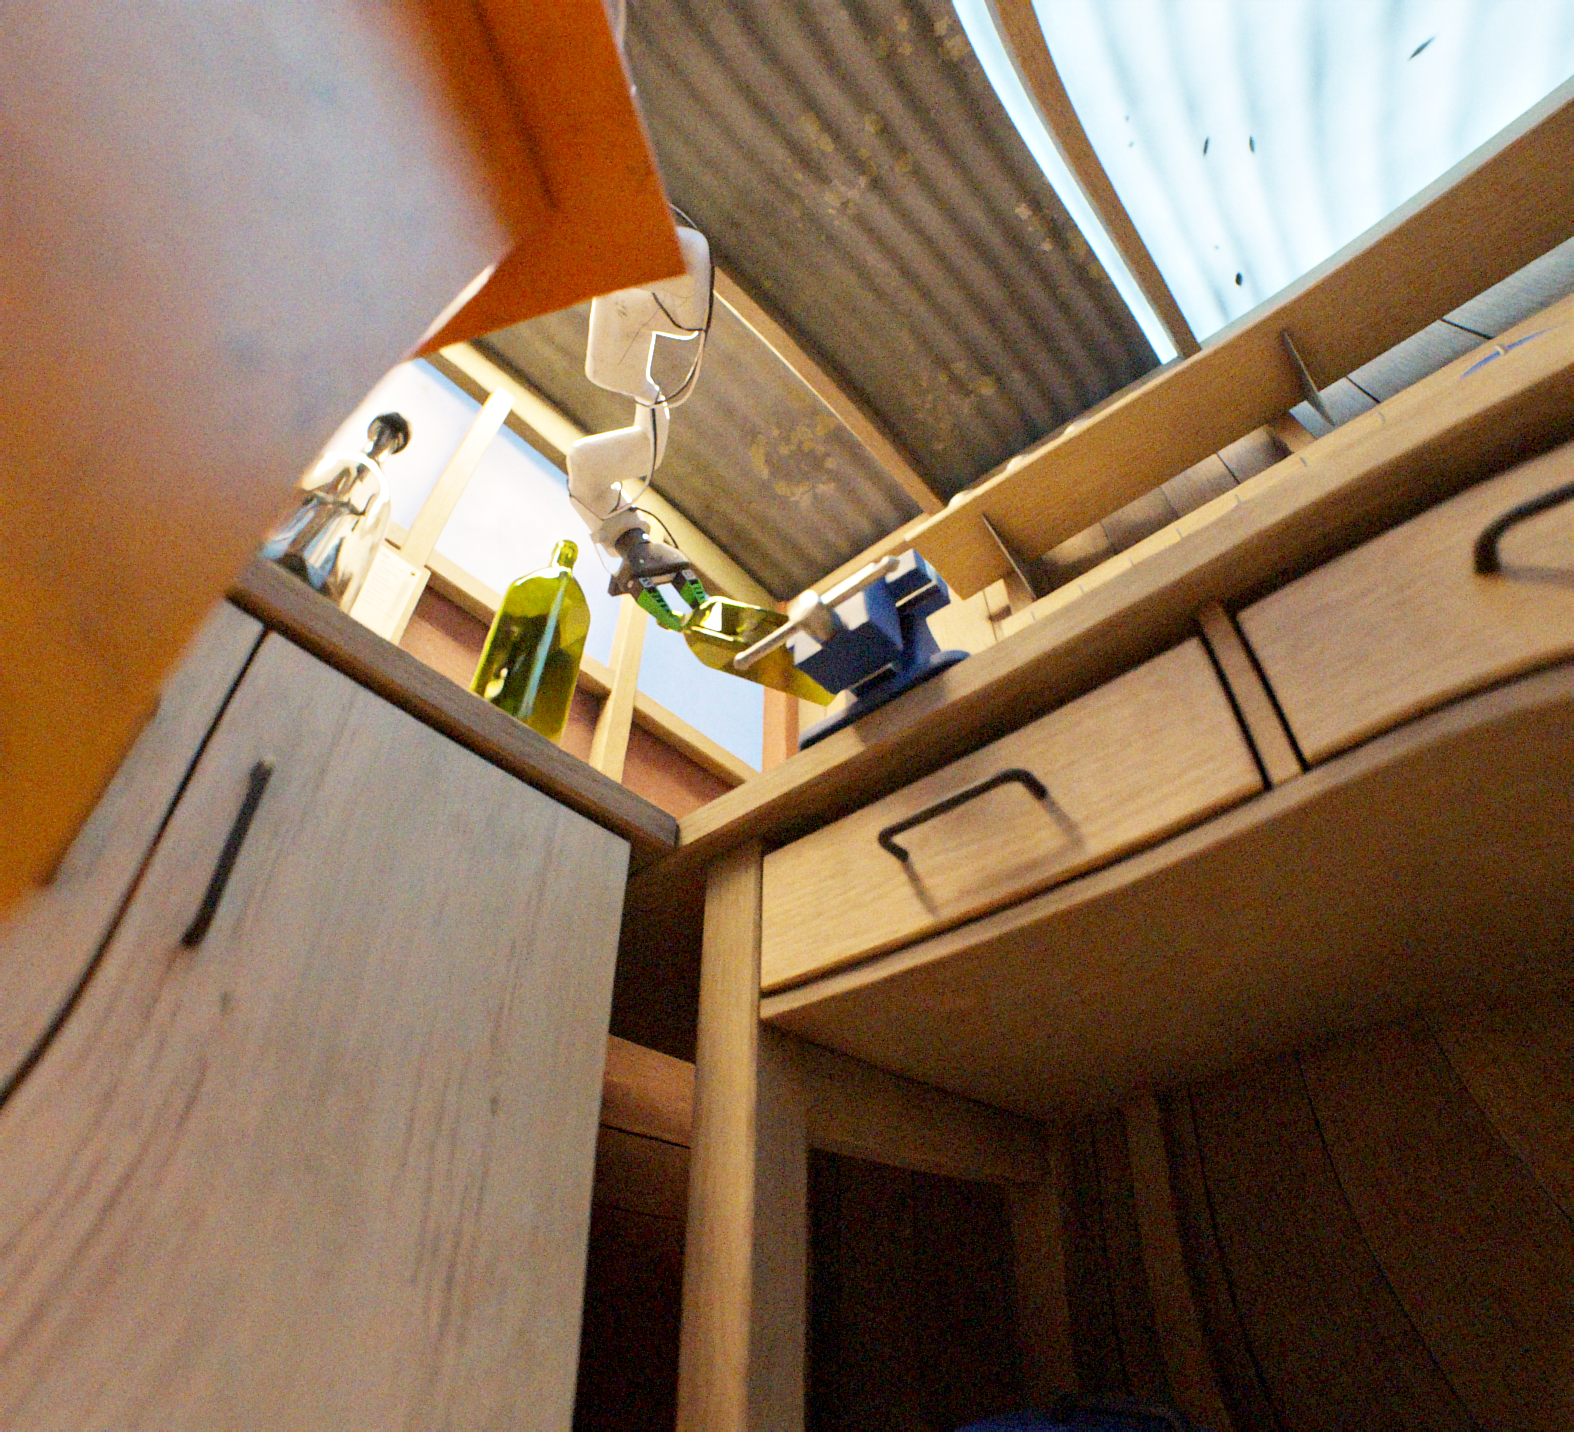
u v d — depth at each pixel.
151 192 0.141
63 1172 0.308
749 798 0.697
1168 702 0.474
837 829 0.638
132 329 0.133
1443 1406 0.626
